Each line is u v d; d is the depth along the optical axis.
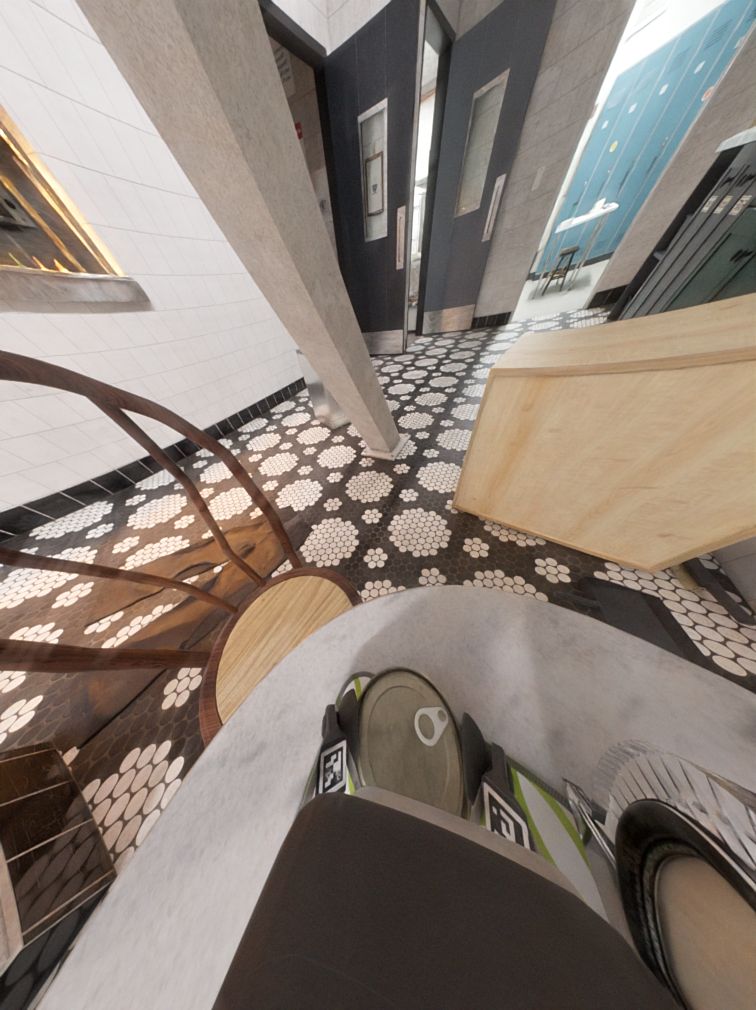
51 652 0.347
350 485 1.630
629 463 0.772
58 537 1.603
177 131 0.574
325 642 0.254
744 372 0.599
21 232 3.603
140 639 1.033
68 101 1.601
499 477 1.039
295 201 0.659
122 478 1.918
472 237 3.671
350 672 0.232
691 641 0.833
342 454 1.944
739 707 0.203
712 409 0.643
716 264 1.584
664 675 0.214
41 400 1.591
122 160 1.734
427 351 3.839
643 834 0.127
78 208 1.619
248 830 0.183
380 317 3.692
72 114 1.608
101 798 0.767
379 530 1.302
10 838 0.666
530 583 0.992
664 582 0.956
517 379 0.779
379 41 2.573
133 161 1.767
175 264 1.946
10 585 1.371
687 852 0.116
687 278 1.746
